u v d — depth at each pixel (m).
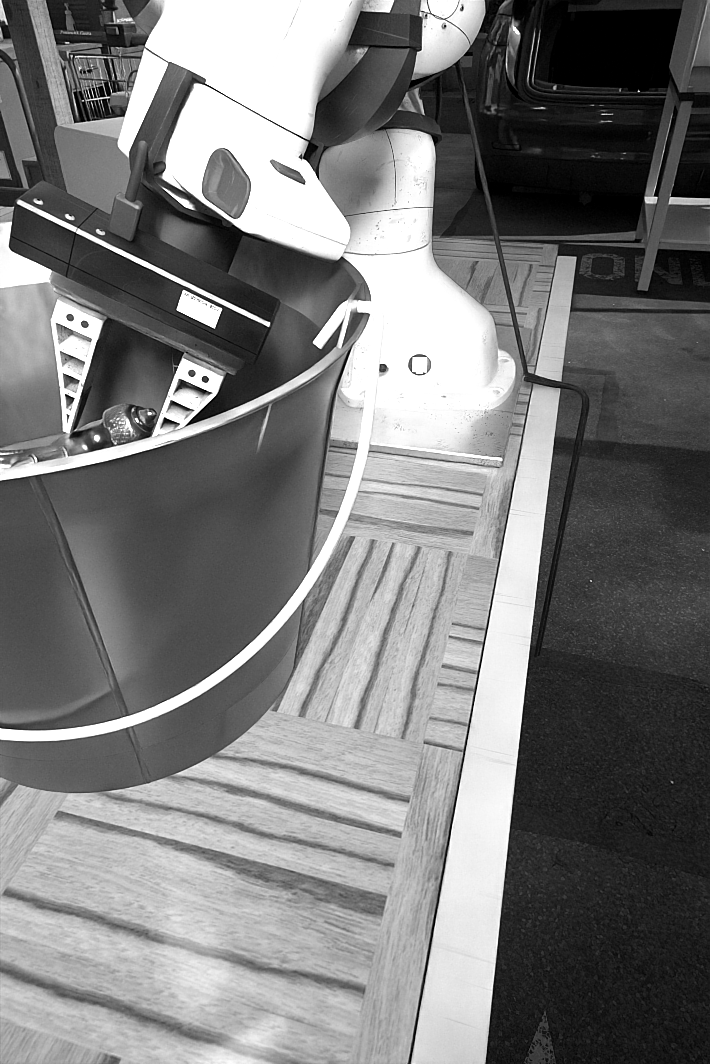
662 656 1.637
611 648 1.657
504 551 0.582
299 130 0.369
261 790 0.411
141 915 0.358
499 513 0.618
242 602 0.355
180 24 0.341
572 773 1.401
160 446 0.255
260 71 0.343
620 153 3.988
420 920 0.354
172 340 0.418
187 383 0.522
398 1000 0.328
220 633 0.357
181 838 0.389
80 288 0.404
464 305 0.744
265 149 0.360
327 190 0.686
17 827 0.396
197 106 0.343
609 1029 1.070
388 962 0.340
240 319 0.360
